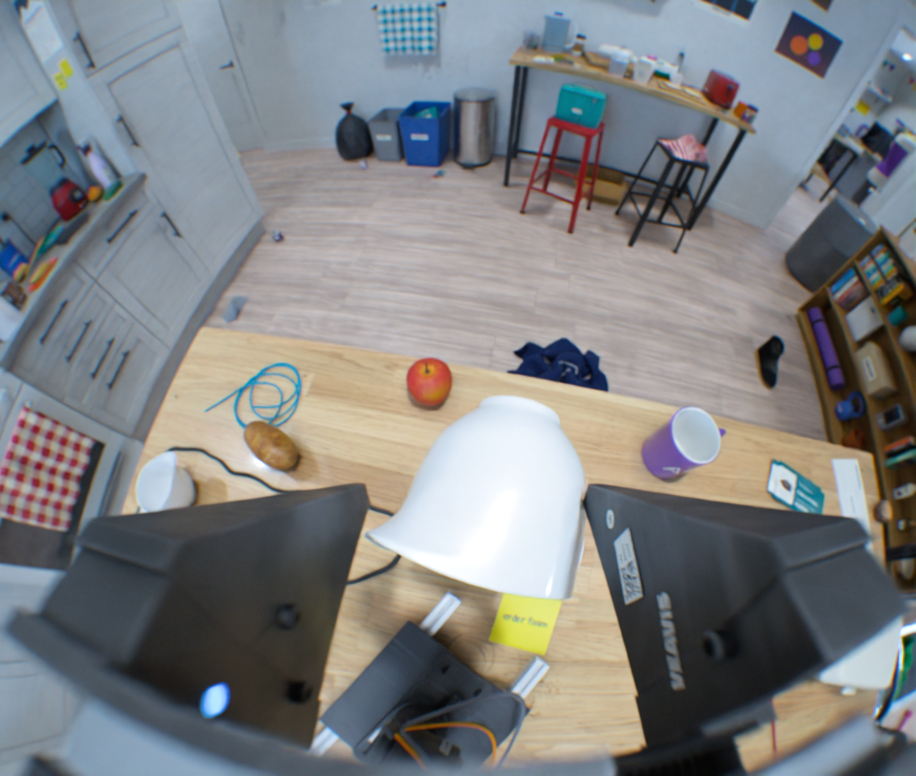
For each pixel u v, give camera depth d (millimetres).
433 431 493
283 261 1800
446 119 2020
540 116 2046
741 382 1668
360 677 335
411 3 1320
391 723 221
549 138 2203
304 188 2121
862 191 2925
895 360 1215
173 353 1421
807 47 968
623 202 2053
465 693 330
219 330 540
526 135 2212
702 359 1702
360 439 481
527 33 1427
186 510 52
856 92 1030
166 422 463
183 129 964
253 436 414
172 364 1428
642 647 73
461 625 394
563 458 131
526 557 109
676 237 2118
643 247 2025
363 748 289
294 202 2047
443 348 1610
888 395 1234
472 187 2156
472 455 124
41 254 642
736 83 1230
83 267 751
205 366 509
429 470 131
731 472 497
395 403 506
